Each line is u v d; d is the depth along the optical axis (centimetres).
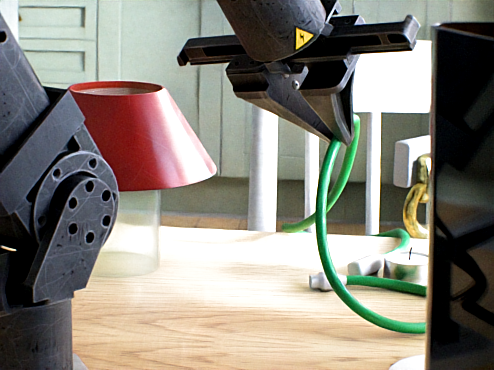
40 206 61.9
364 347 77.7
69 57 392.0
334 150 82.5
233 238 101.9
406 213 63.5
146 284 89.3
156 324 81.0
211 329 80.4
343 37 76.7
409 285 88.3
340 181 92.1
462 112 44.6
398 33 73.6
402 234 101.0
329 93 76.4
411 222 63.4
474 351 45.2
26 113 60.7
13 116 60.1
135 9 386.6
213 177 402.0
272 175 132.6
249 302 85.9
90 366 73.3
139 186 85.5
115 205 66.0
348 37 76.5
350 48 75.7
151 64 390.0
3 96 59.4
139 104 87.7
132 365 73.7
